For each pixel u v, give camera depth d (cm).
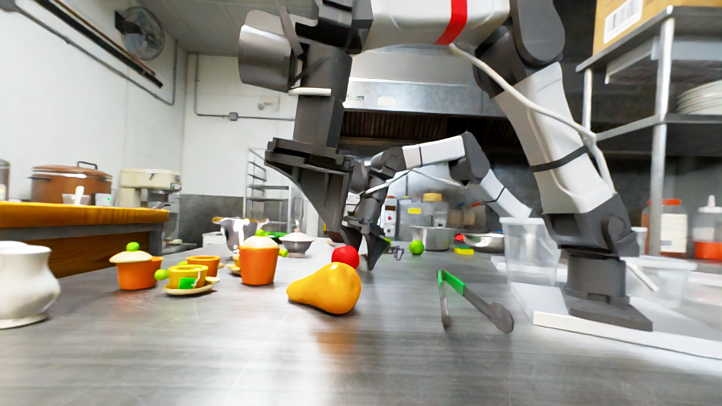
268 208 371.9
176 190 279.4
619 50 105.4
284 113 374.5
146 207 282.4
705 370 26.1
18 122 192.3
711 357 28.7
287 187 306.0
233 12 294.7
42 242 47.7
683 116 87.8
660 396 21.5
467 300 44.3
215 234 307.2
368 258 61.9
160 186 263.7
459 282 48.4
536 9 32.3
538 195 380.2
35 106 201.4
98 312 32.1
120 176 263.3
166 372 21.0
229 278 51.3
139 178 263.1
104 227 56.6
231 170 371.8
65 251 51.5
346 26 28.2
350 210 295.1
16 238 42.0
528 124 36.6
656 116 89.2
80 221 50.2
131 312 32.5
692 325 32.9
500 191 74.6
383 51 251.7
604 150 120.8
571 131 35.9
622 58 107.3
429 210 296.4
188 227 369.2
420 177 376.9
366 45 34.2
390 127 354.3
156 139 320.7
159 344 25.2
